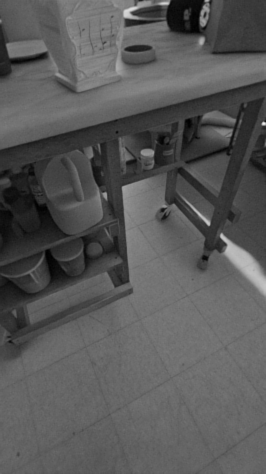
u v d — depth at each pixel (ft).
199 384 3.565
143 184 6.672
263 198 6.043
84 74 1.762
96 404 3.478
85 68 1.734
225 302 4.354
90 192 2.355
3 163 1.746
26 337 3.595
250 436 3.159
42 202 2.786
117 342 4.013
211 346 3.892
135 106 1.744
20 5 6.755
